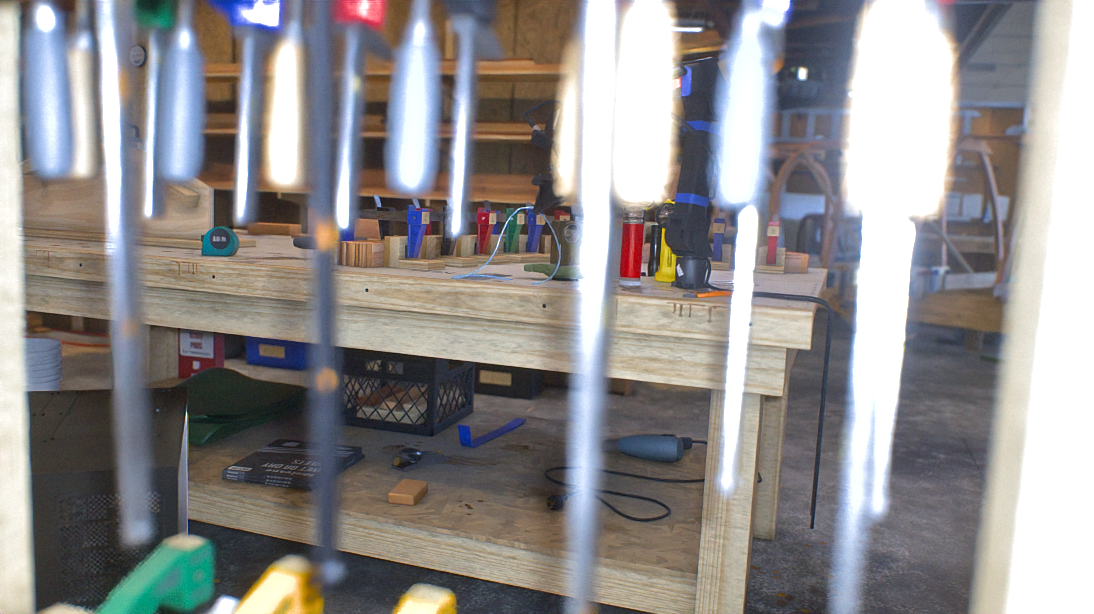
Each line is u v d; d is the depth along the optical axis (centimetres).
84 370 435.7
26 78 52.0
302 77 54.8
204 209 219.5
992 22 564.3
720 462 158.5
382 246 187.0
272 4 64.9
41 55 51.8
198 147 58.8
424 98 51.8
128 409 44.6
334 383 41.1
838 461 339.1
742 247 53.3
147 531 46.1
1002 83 825.9
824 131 1093.5
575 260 194.0
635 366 157.9
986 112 1031.1
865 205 37.9
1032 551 36.9
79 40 60.4
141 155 224.4
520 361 165.2
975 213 1046.1
